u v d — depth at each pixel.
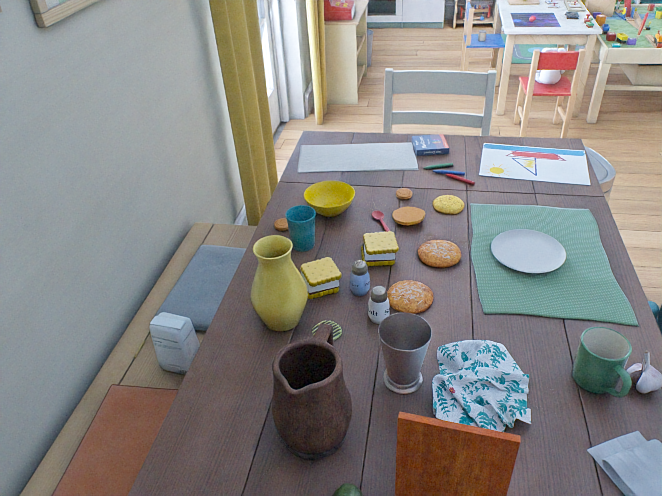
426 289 1.199
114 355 1.531
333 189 1.527
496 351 1.066
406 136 1.841
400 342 1.029
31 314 1.252
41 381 1.300
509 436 0.697
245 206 2.467
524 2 3.807
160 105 1.782
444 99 3.963
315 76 3.478
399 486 0.822
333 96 3.963
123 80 1.561
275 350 1.108
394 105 3.922
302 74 3.665
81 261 1.423
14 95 1.159
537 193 1.522
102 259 1.515
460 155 1.716
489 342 1.071
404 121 2.009
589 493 0.843
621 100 3.793
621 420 0.941
